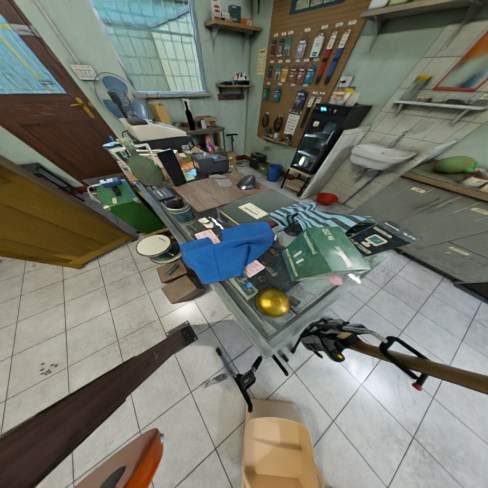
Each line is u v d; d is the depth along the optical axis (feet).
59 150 5.121
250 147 8.530
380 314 3.379
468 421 2.333
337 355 1.558
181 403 2.401
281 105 5.689
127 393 1.278
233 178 2.161
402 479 1.981
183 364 2.726
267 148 7.621
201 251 1.191
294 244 0.975
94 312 3.289
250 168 8.682
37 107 4.174
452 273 3.769
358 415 2.352
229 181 2.082
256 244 1.278
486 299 3.649
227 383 2.569
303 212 1.398
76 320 3.175
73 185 6.182
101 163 6.025
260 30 4.681
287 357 2.824
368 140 4.443
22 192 2.326
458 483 1.971
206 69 5.221
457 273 3.690
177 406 2.378
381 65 3.456
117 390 1.229
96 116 4.871
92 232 3.558
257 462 2.033
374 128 4.185
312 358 2.822
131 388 1.334
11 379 2.549
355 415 2.351
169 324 3.159
